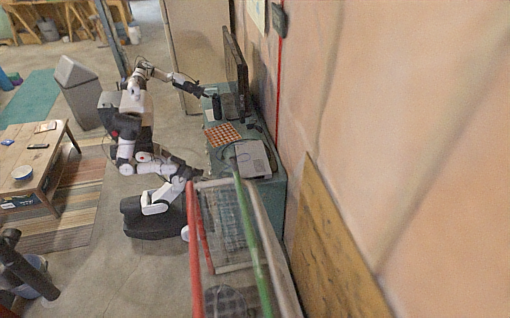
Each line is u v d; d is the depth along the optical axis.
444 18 0.591
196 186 1.530
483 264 0.585
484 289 0.594
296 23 1.435
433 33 0.623
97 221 2.663
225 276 2.285
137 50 5.511
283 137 1.968
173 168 1.827
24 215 2.705
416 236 0.775
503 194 0.520
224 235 2.305
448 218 0.675
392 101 0.787
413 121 0.728
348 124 1.055
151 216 2.502
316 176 1.420
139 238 2.471
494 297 0.574
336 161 1.227
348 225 1.168
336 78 1.134
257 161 2.033
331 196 1.301
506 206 0.518
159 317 2.064
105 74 4.792
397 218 0.845
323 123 1.282
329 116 1.209
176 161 1.855
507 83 0.502
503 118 0.502
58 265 2.351
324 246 1.460
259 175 1.935
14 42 5.783
